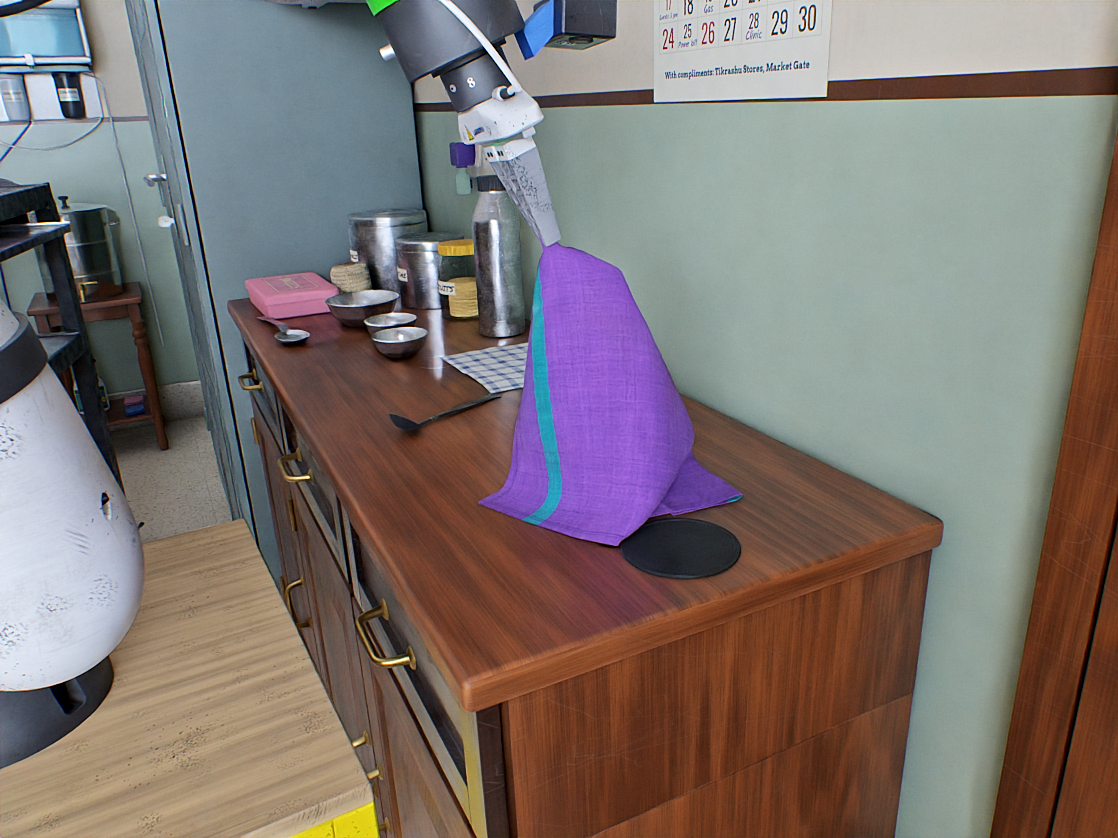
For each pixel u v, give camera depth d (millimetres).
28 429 398
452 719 697
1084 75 577
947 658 788
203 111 1648
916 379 758
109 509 447
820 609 712
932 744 826
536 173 671
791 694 728
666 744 674
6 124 3032
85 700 619
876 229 766
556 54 1242
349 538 953
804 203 842
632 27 1053
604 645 595
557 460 771
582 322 728
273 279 1668
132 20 2082
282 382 1180
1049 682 650
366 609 942
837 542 706
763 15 841
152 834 517
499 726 604
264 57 1669
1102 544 591
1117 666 598
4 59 2809
